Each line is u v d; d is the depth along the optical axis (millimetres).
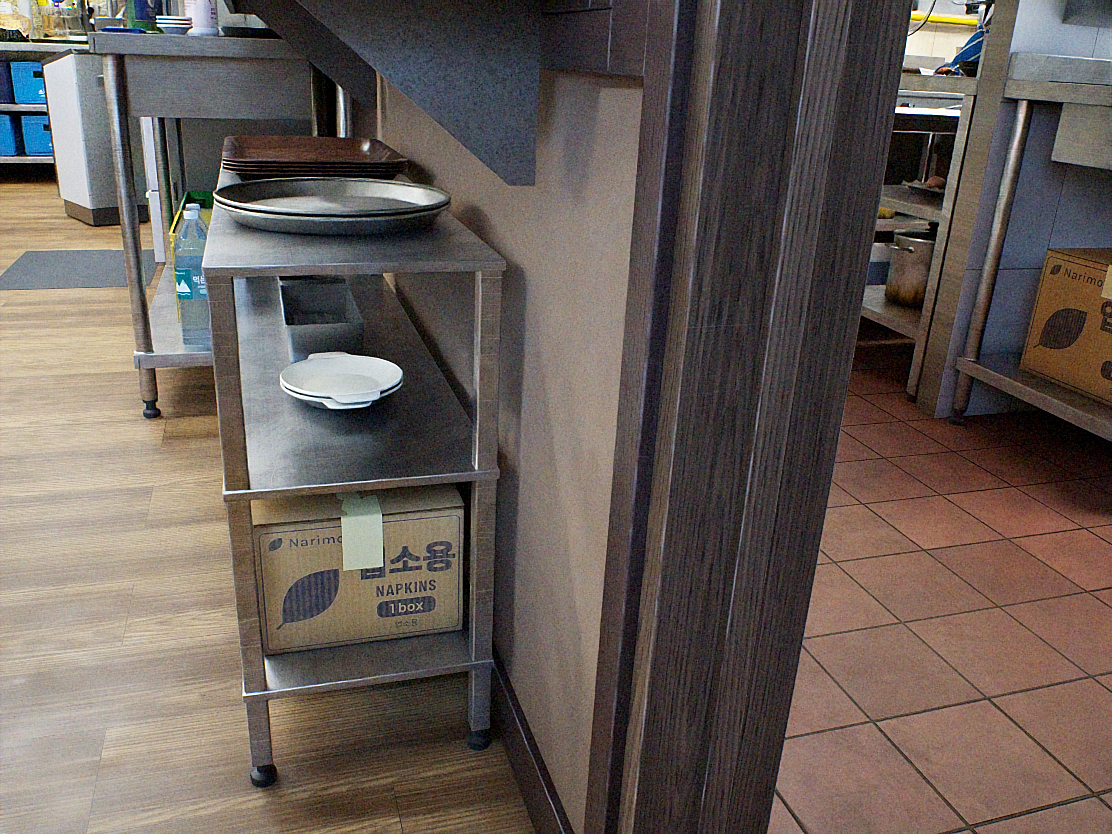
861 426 2345
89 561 1565
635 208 638
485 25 793
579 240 816
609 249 748
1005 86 2114
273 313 1602
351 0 754
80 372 2438
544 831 1023
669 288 625
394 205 1194
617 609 726
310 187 1241
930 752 1223
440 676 1326
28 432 2056
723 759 750
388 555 1124
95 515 1716
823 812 1115
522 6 796
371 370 1283
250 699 1059
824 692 1333
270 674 1093
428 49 786
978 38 2625
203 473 1907
